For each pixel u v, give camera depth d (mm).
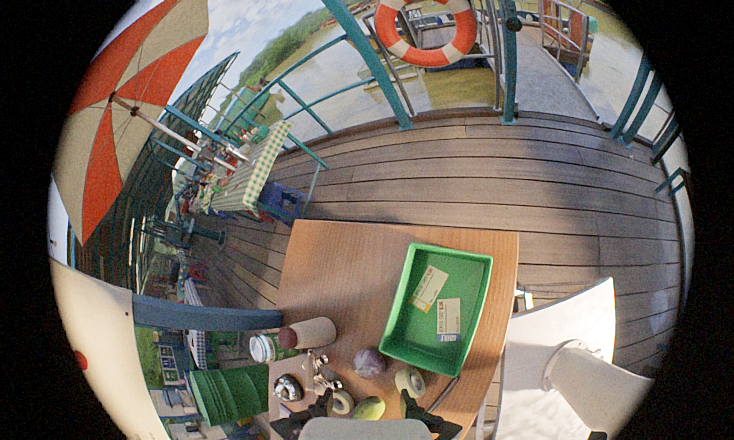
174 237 4142
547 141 861
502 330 195
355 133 1818
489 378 174
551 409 107
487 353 193
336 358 299
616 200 458
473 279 240
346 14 565
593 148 610
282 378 308
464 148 1186
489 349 194
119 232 1531
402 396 138
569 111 749
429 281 270
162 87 632
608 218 498
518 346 222
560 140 795
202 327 211
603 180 547
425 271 279
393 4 475
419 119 1448
